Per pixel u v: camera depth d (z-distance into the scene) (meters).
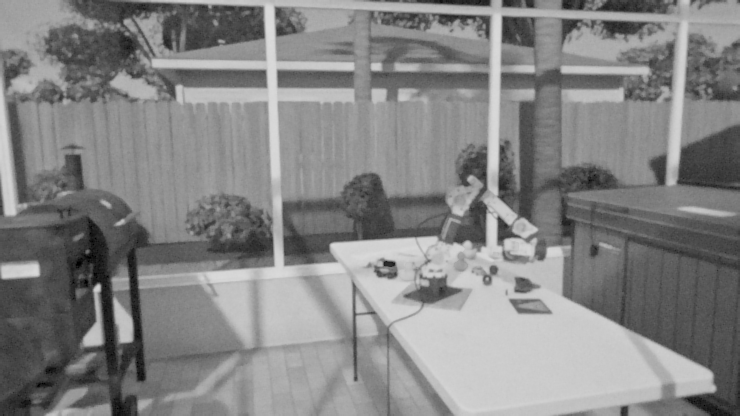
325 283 3.325
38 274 1.859
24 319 1.868
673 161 3.840
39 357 1.399
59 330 1.900
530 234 1.852
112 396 2.293
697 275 2.433
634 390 1.202
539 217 5.612
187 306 3.145
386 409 2.504
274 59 3.095
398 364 2.993
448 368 1.315
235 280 3.188
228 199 5.981
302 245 6.260
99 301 3.025
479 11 3.352
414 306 1.795
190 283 3.138
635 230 2.765
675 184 3.612
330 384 2.765
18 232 1.826
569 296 3.422
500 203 1.800
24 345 1.355
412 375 2.853
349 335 3.409
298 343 3.321
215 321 3.196
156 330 3.121
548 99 5.425
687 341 2.501
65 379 1.382
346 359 3.071
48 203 2.121
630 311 2.869
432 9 3.280
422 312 1.733
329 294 3.341
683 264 2.503
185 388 2.746
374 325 3.440
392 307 1.788
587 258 3.214
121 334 3.078
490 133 3.498
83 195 2.451
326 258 5.534
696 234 2.391
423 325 1.614
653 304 2.702
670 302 2.592
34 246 1.844
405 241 2.895
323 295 3.332
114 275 2.817
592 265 3.170
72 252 1.927
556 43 5.356
